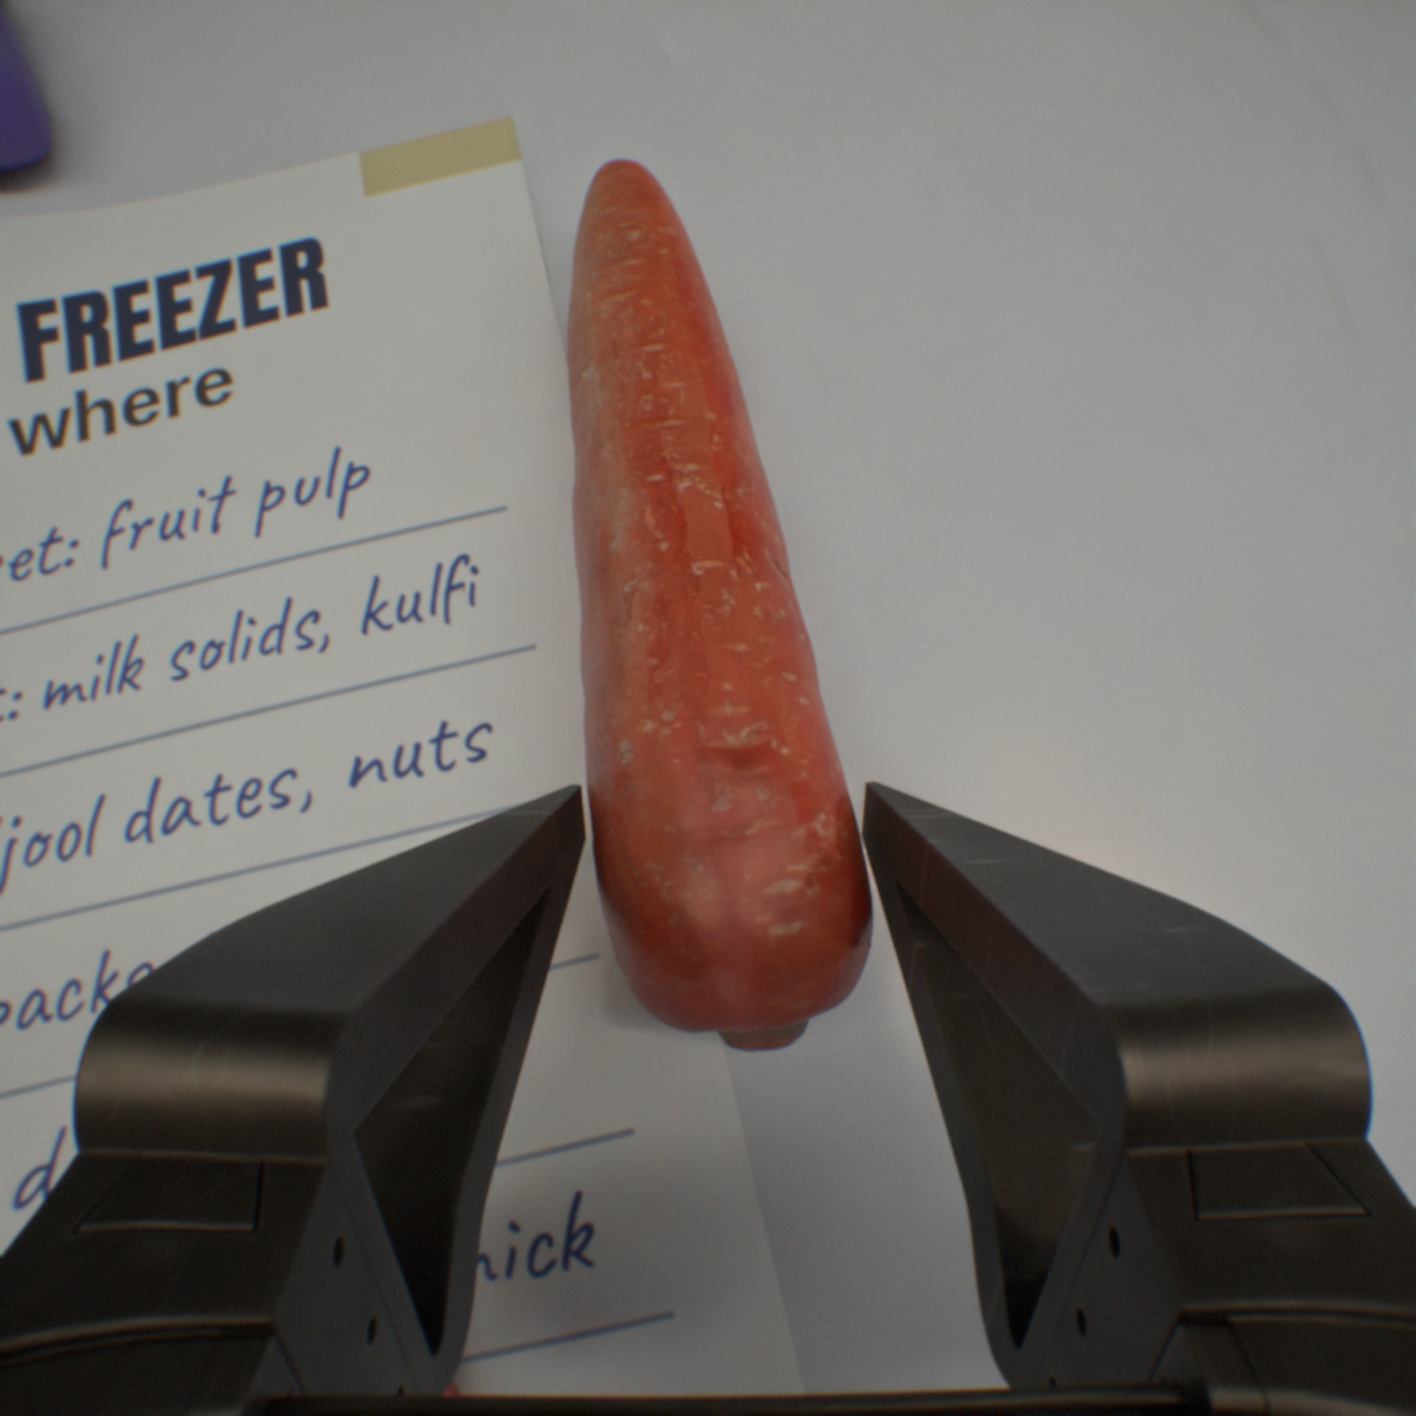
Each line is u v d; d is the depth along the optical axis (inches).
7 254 7.79
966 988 4.63
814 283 7.56
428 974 3.44
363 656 6.87
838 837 5.12
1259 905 6.33
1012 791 6.56
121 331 7.60
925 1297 5.83
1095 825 6.49
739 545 5.59
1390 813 6.44
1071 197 7.69
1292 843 6.42
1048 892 3.81
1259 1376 2.27
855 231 7.66
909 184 7.76
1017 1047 4.41
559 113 8.05
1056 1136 4.09
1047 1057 3.28
